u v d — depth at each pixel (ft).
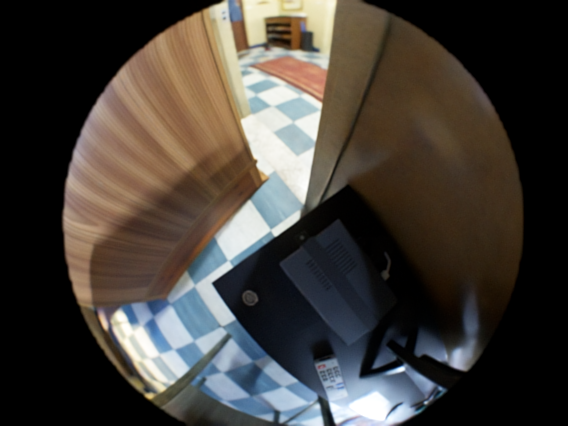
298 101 3.783
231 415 0.557
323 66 4.605
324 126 1.079
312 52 5.254
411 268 1.159
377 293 0.919
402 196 0.869
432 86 0.263
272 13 2.892
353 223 1.182
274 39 5.117
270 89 3.986
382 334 0.957
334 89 0.691
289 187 3.095
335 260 0.978
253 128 3.485
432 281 0.927
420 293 1.028
